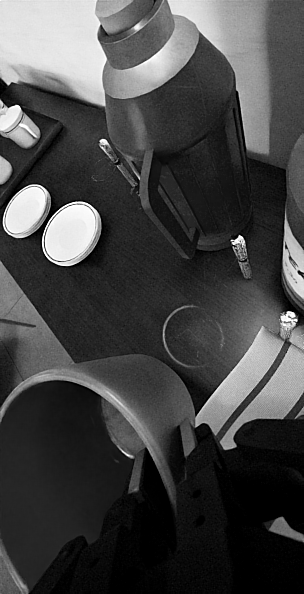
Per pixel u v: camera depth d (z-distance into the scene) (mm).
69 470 175
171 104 213
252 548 51
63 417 185
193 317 412
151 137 232
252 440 81
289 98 340
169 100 211
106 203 586
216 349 382
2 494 145
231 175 293
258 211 428
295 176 167
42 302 564
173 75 201
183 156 245
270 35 290
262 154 467
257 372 349
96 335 477
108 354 453
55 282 568
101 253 541
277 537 51
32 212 667
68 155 715
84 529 152
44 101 888
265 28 288
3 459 149
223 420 347
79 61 613
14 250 670
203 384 373
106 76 228
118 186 589
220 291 409
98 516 160
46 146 767
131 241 518
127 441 202
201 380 376
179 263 456
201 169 263
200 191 293
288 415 320
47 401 168
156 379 157
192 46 200
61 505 159
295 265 244
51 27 568
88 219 563
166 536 93
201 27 337
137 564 70
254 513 79
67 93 832
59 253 564
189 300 425
